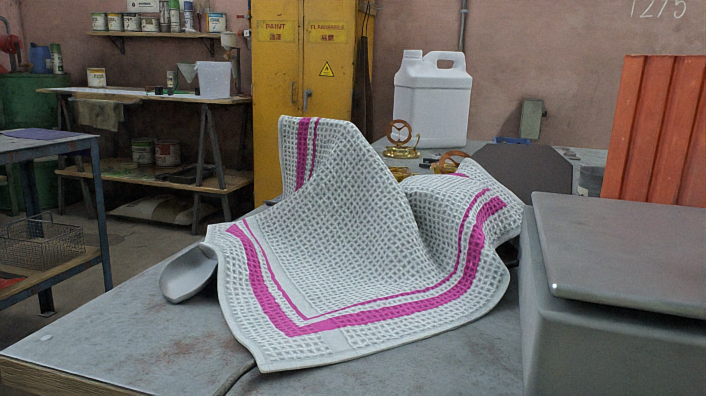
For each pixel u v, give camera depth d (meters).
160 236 2.828
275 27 2.555
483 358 0.396
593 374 0.308
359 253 0.558
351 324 0.426
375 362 0.386
